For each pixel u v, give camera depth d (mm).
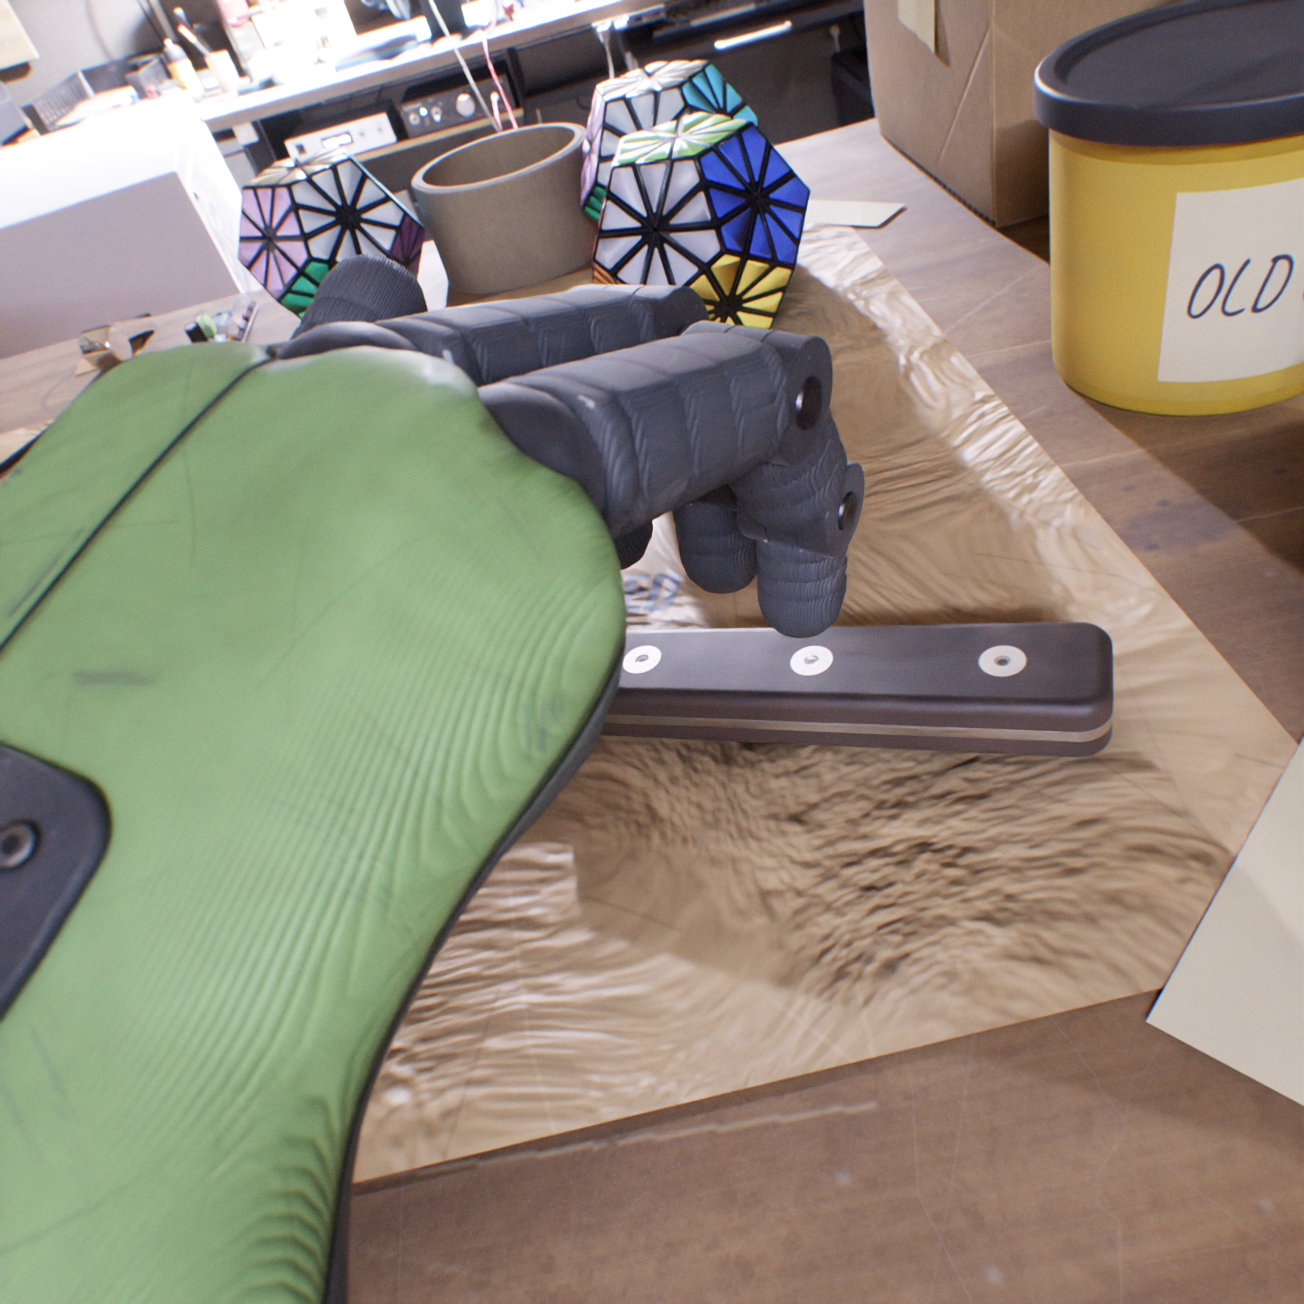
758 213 340
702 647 229
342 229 437
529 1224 162
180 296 953
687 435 94
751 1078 171
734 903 197
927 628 214
